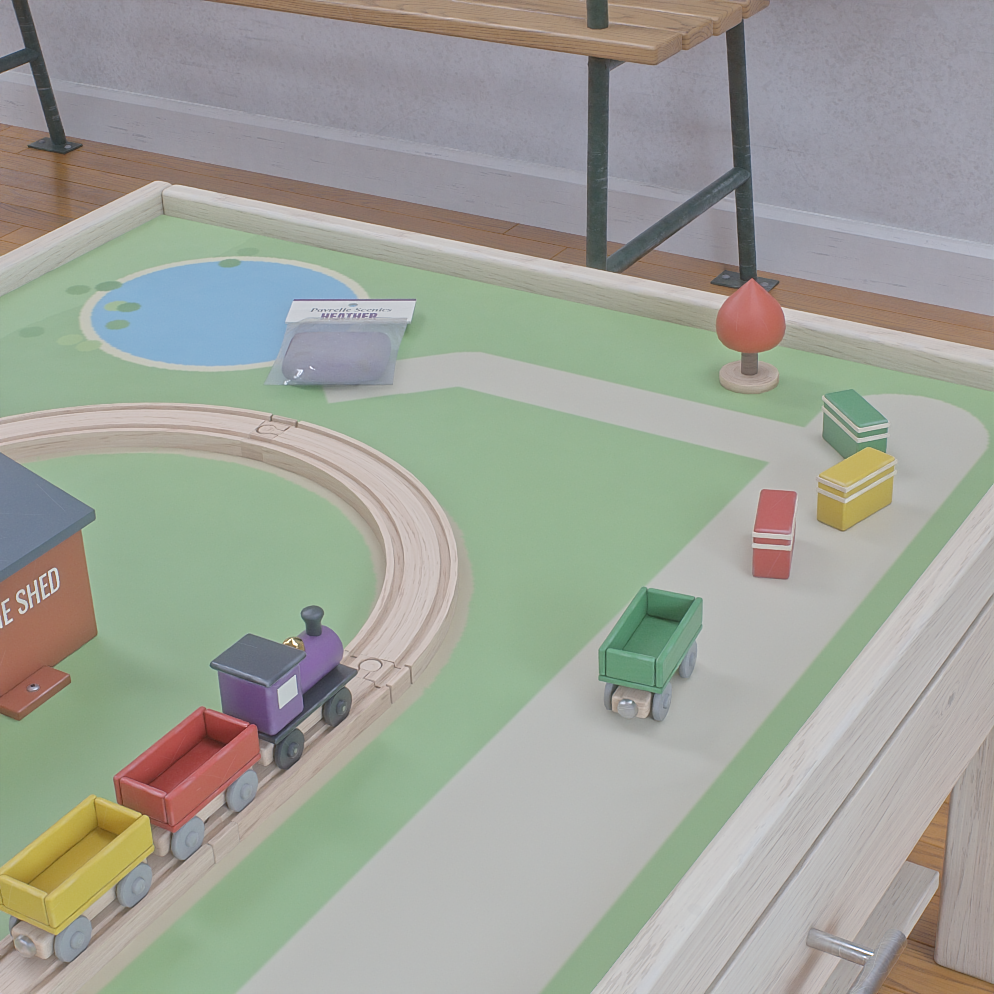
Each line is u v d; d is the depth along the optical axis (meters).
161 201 1.634
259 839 0.928
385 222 2.857
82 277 1.526
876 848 1.054
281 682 0.932
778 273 2.649
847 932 1.043
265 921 0.878
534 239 2.782
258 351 1.398
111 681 1.046
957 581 1.071
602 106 2.150
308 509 1.199
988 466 1.219
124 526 1.189
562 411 1.302
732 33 2.407
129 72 3.122
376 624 1.070
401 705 1.019
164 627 1.090
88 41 3.140
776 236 2.625
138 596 1.119
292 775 0.952
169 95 3.099
